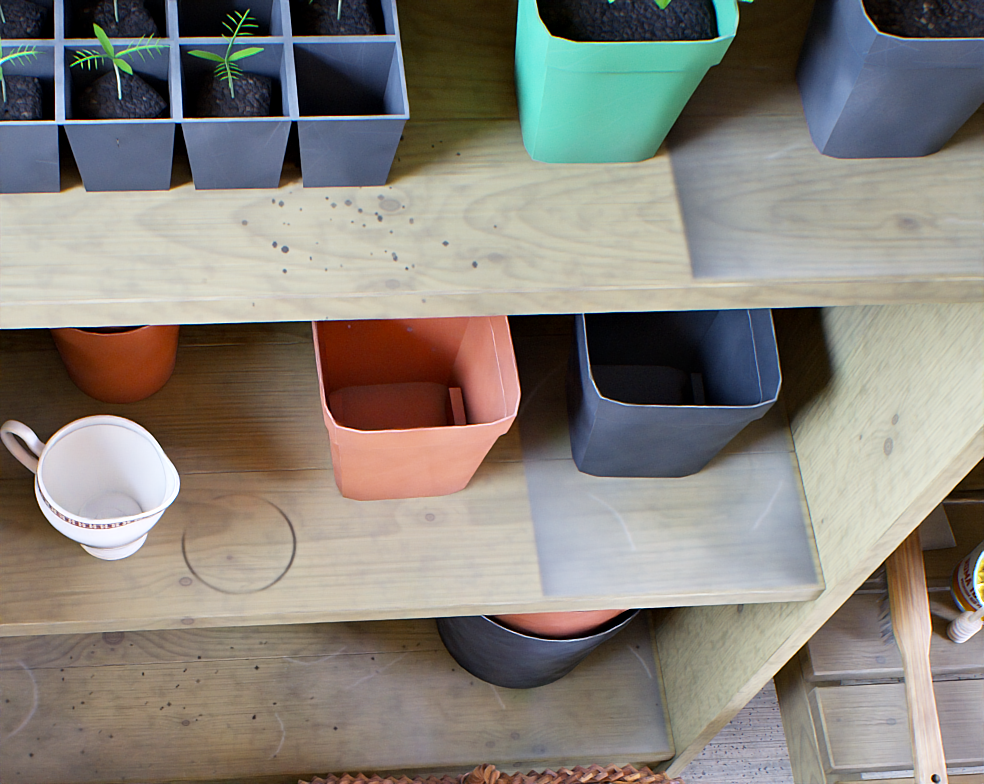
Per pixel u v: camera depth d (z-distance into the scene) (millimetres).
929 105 627
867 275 639
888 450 869
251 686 1304
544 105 613
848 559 931
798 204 651
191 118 588
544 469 987
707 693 1213
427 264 627
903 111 630
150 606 933
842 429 931
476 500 976
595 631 1191
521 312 640
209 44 603
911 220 652
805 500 991
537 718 1309
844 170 660
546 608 962
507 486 981
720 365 973
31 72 609
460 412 973
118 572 940
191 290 615
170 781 1268
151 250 621
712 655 1196
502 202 642
